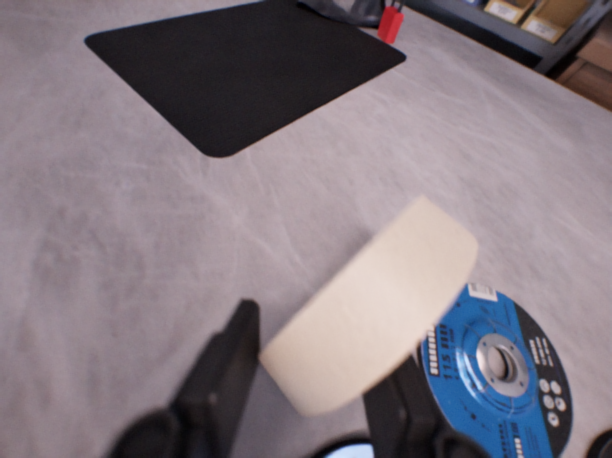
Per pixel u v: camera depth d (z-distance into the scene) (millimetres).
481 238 203
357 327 54
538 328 162
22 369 116
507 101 347
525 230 216
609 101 499
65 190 169
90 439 107
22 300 131
